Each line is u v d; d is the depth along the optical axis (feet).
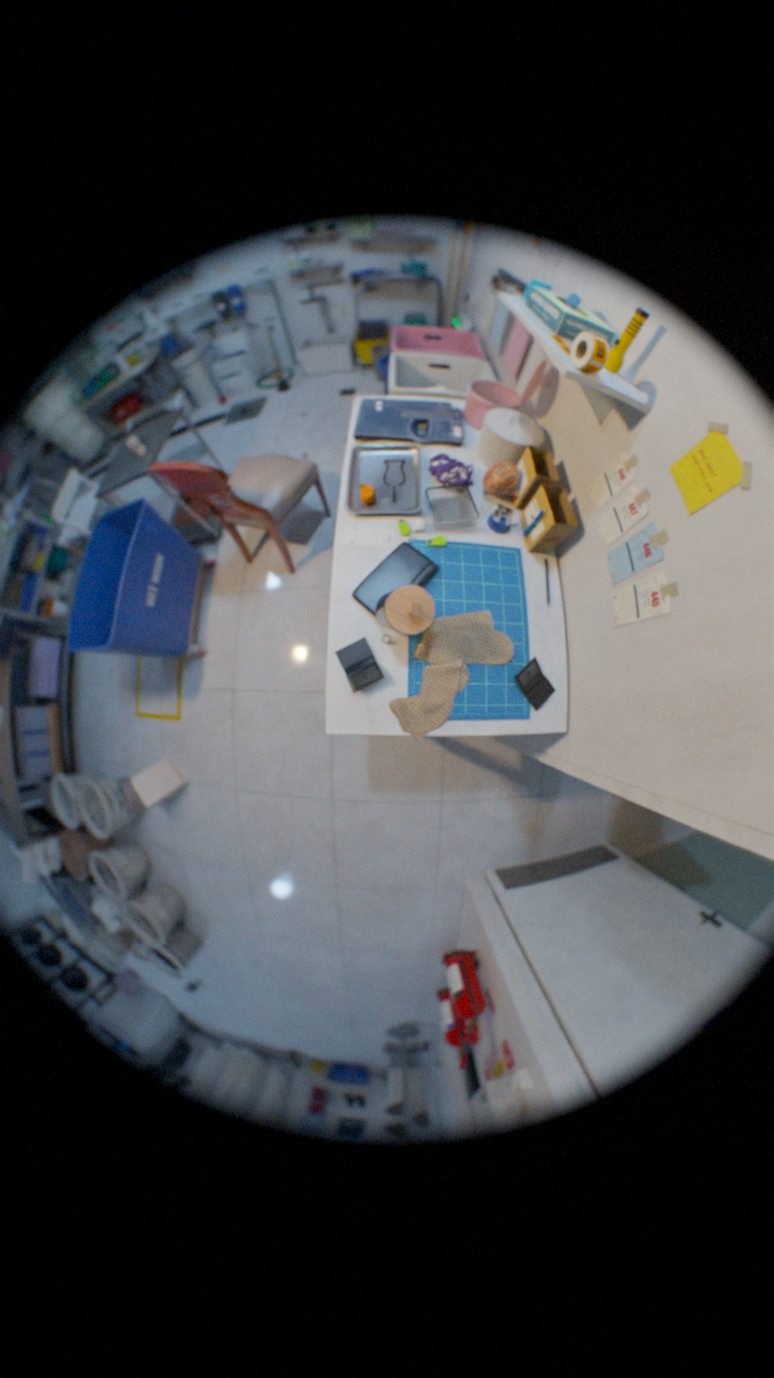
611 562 1.503
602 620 1.678
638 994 1.128
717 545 0.677
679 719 1.009
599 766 1.663
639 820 4.813
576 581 1.959
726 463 0.456
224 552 5.154
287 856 4.809
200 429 5.432
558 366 0.764
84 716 4.950
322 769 4.914
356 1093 3.017
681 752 0.971
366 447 2.175
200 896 4.715
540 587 2.152
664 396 0.590
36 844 2.703
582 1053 0.731
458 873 4.791
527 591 2.150
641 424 0.858
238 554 5.148
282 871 4.787
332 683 2.109
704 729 0.839
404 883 4.781
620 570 1.426
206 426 5.435
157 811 4.836
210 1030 4.207
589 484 1.551
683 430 0.603
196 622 5.070
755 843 0.416
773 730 0.456
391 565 2.081
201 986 4.453
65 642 4.420
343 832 4.846
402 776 4.908
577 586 1.953
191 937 4.447
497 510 2.032
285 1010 4.457
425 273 2.225
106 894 3.406
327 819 4.860
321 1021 4.436
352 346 4.780
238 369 4.580
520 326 1.382
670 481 0.839
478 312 2.243
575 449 1.583
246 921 4.690
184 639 4.427
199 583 5.118
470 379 2.765
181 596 4.205
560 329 0.693
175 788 4.509
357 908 4.742
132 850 4.384
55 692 4.274
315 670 5.011
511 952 2.623
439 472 2.053
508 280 1.055
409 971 4.617
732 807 0.596
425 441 2.164
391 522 2.183
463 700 2.092
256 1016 4.397
